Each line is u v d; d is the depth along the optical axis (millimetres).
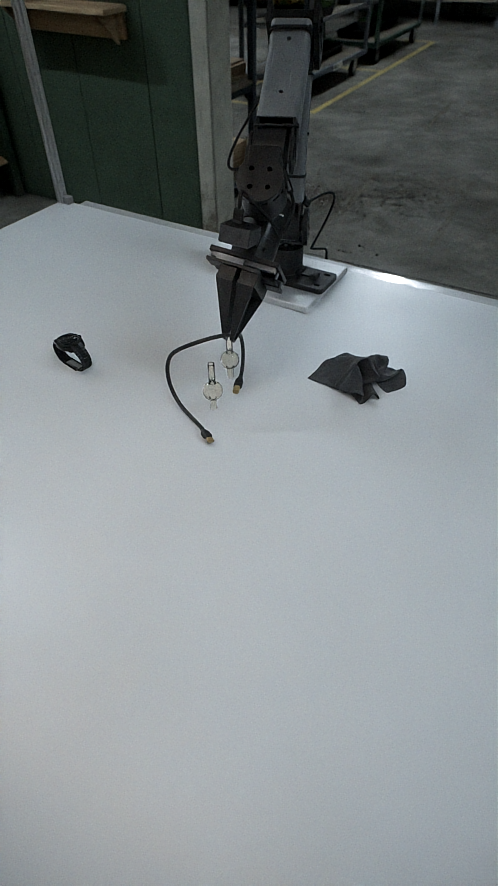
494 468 801
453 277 2665
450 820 501
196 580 676
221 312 845
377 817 503
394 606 648
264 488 779
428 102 4819
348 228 3070
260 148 748
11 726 561
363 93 5067
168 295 1161
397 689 581
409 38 6537
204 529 730
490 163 3745
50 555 705
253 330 1064
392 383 937
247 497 768
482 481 784
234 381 952
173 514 748
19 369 984
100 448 840
